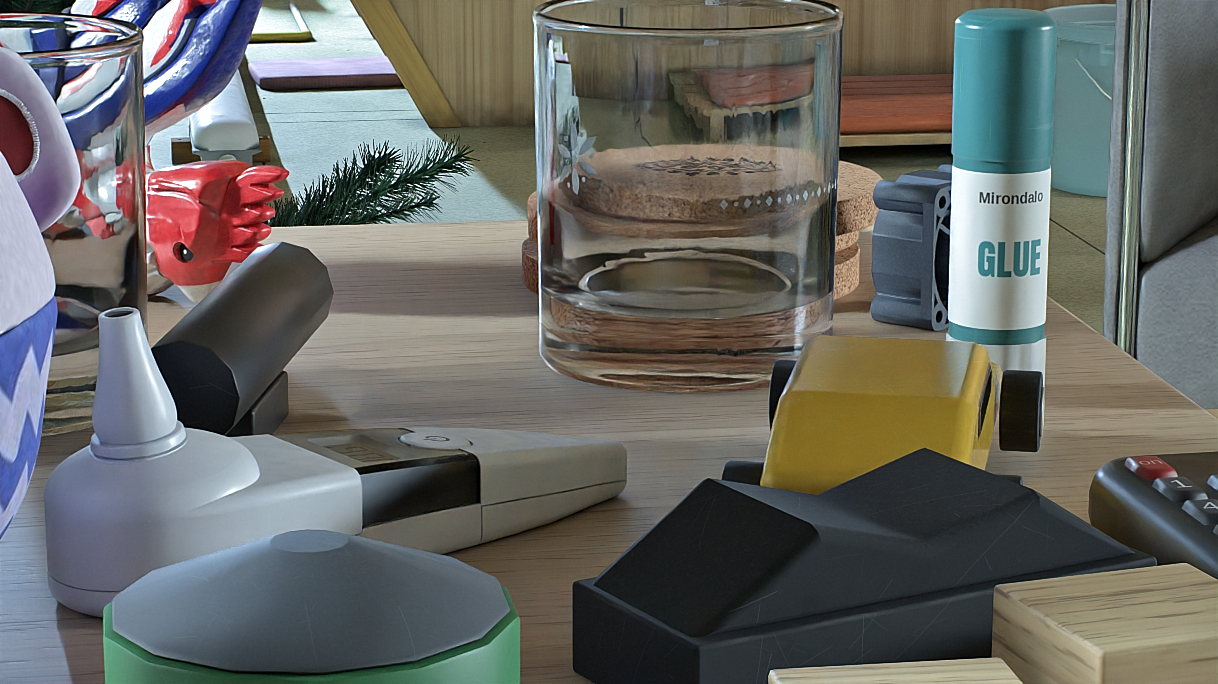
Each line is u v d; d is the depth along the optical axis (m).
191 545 0.599
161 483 0.598
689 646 0.536
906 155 5.417
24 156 0.580
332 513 0.619
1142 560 0.584
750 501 0.563
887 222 0.848
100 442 0.607
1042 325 0.768
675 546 0.564
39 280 0.539
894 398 0.639
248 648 0.443
